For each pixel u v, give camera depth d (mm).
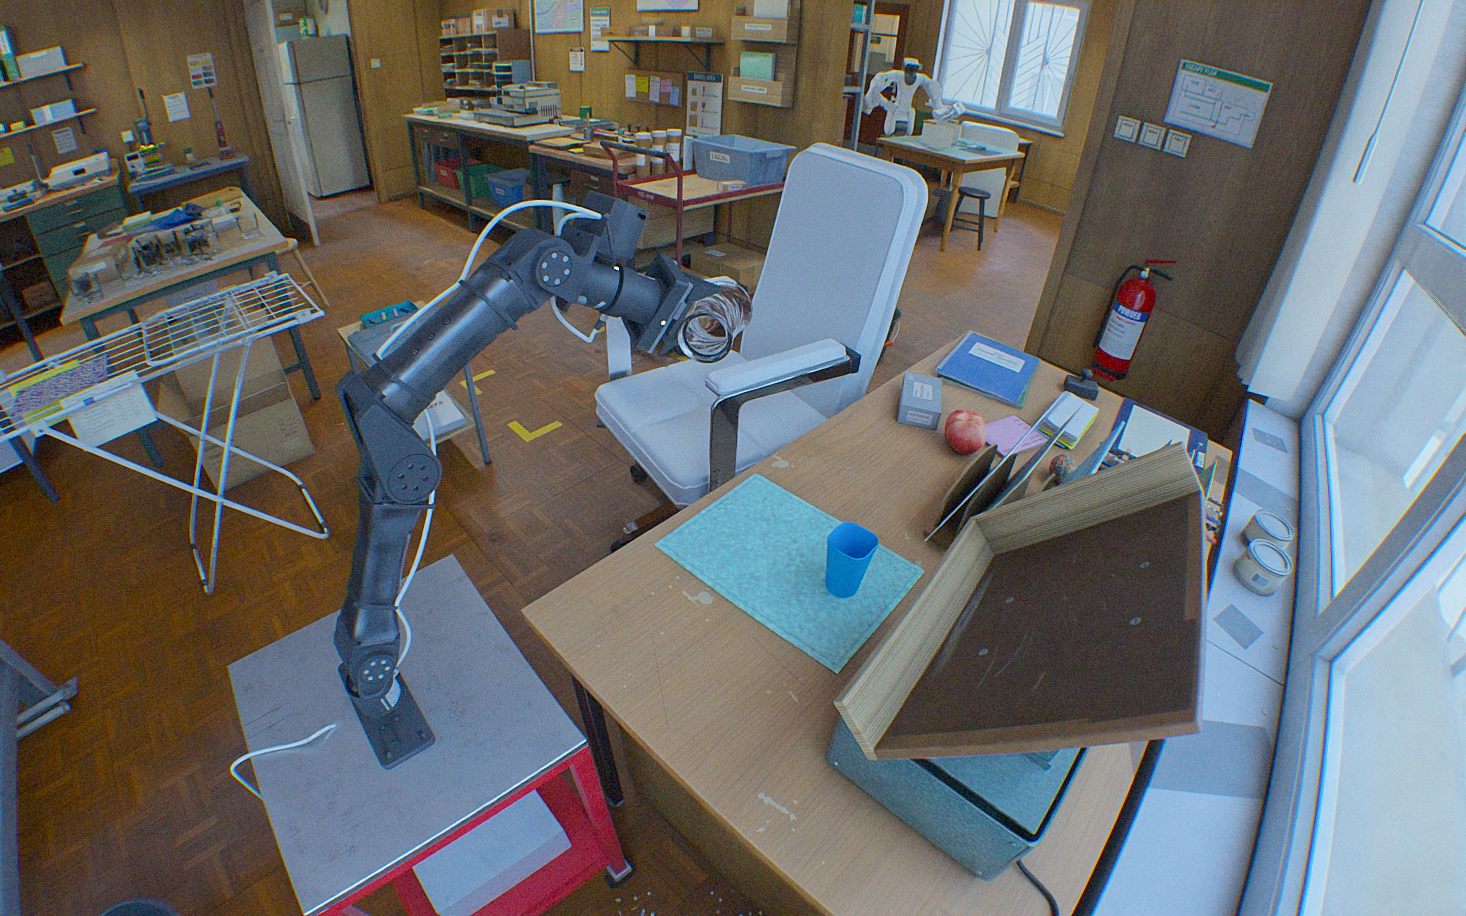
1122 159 1912
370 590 600
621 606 854
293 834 559
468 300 555
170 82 3340
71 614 1423
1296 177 1519
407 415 544
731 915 1088
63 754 1083
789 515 1021
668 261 711
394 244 4192
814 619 851
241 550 1745
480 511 1999
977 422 1150
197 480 1706
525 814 949
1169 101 1699
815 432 1224
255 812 1112
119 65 3002
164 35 3137
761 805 637
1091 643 441
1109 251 2098
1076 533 642
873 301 1554
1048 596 554
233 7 3400
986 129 5174
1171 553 482
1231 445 1764
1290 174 1529
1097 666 410
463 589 883
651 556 935
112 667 1318
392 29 4410
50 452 2038
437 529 1915
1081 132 5647
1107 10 4857
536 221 3647
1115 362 2117
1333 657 689
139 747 1160
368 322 1967
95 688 1253
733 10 2742
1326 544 908
